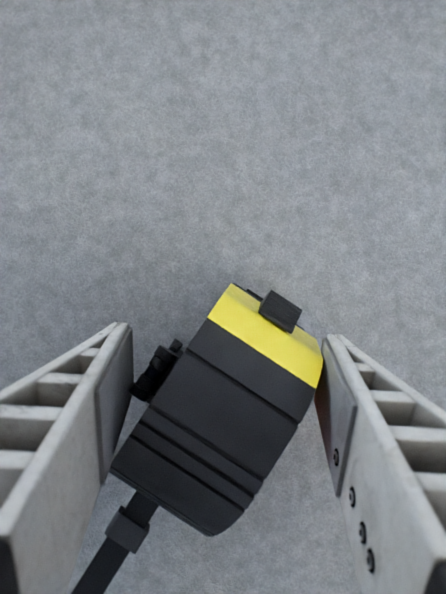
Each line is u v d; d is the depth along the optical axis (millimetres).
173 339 167
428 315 171
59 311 167
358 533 87
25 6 172
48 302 167
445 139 175
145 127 172
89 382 92
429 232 173
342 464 98
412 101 176
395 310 171
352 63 176
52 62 172
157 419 101
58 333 166
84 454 87
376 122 175
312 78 175
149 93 172
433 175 175
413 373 170
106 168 170
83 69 172
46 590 71
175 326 168
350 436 95
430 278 172
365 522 84
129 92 172
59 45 172
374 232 172
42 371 95
